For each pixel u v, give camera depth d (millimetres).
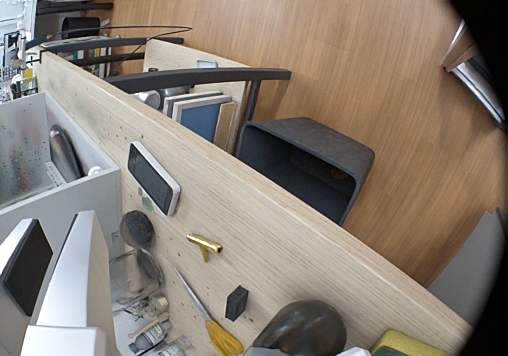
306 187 1072
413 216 857
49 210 403
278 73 986
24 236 73
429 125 718
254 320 350
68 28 1991
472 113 562
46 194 389
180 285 468
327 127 1018
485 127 530
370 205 994
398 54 714
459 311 457
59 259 62
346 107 948
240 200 297
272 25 1033
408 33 648
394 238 942
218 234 343
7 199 824
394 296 193
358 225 1059
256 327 352
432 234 803
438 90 646
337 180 1073
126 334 697
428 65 641
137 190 462
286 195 278
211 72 737
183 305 490
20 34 1601
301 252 260
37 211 384
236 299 322
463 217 680
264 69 931
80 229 74
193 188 349
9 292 56
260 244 297
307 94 1049
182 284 461
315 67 979
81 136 565
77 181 431
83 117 557
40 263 77
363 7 728
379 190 948
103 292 66
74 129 592
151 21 1555
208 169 318
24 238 72
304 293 272
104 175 463
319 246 242
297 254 264
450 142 668
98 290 62
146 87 610
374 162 933
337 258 231
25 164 832
